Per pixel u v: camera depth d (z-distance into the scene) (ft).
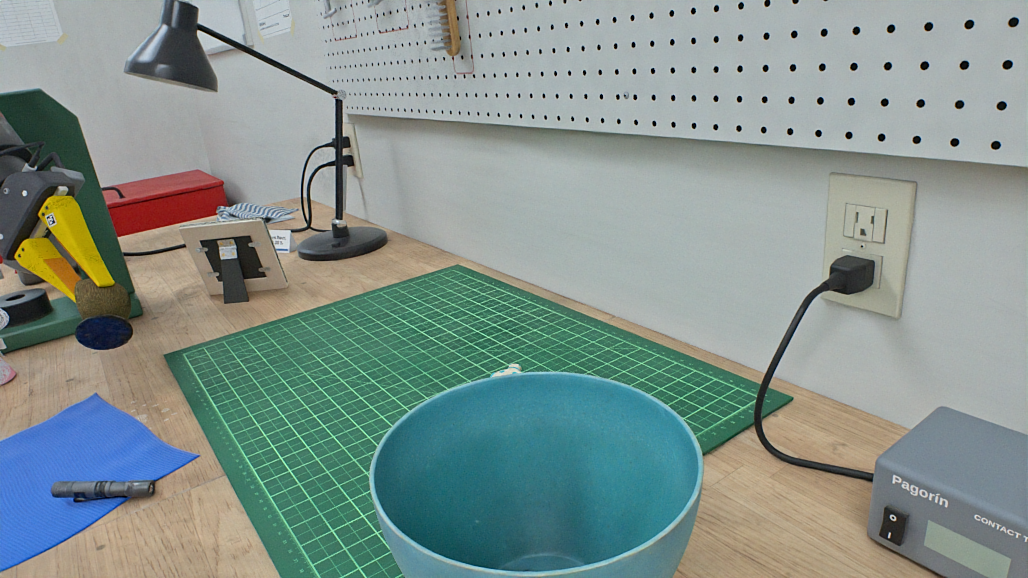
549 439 1.514
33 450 2.170
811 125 1.739
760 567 1.413
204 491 1.873
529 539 1.494
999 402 1.618
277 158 6.233
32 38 7.630
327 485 1.825
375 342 2.696
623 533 1.409
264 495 1.810
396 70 3.578
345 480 1.839
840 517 1.525
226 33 6.347
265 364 2.604
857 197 1.756
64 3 7.723
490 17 2.754
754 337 2.201
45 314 3.181
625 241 2.590
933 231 1.637
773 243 2.037
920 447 1.368
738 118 1.917
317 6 4.221
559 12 2.405
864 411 1.915
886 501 1.366
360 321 2.924
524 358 2.429
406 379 2.368
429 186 3.826
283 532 1.658
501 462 1.512
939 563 1.306
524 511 1.509
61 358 2.902
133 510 1.821
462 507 1.459
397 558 1.088
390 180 4.250
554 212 2.915
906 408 1.827
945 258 1.631
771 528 1.517
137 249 4.635
